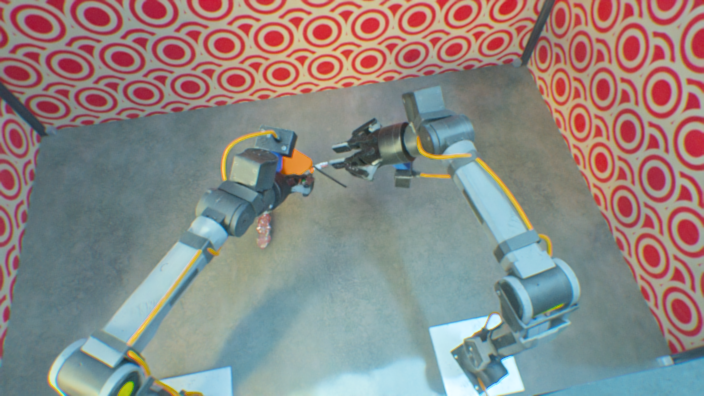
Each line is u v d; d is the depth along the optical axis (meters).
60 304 1.020
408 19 1.153
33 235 1.103
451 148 0.690
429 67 1.320
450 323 0.996
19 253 1.076
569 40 1.136
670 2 0.822
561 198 1.145
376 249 1.081
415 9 1.130
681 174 0.861
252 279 1.046
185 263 0.626
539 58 1.287
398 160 0.823
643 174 0.960
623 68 0.966
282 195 0.819
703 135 0.800
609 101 1.027
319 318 1.002
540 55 1.280
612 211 1.081
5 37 0.990
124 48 1.071
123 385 0.537
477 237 1.095
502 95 1.309
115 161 1.205
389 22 1.150
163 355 0.966
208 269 1.059
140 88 1.186
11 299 1.023
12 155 1.111
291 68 1.224
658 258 0.957
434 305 1.015
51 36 1.008
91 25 1.003
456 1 1.132
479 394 0.914
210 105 1.288
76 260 1.071
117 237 1.099
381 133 0.824
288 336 0.984
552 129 1.250
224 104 1.295
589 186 1.155
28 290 1.036
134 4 0.979
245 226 0.712
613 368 0.949
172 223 1.116
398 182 0.911
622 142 1.007
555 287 0.577
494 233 0.623
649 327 0.990
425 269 1.056
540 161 1.199
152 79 1.167
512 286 0.582
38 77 1.096
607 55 1.008
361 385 0.936
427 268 1.057
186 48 1.104
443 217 1.121
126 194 1.157
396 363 0.956
